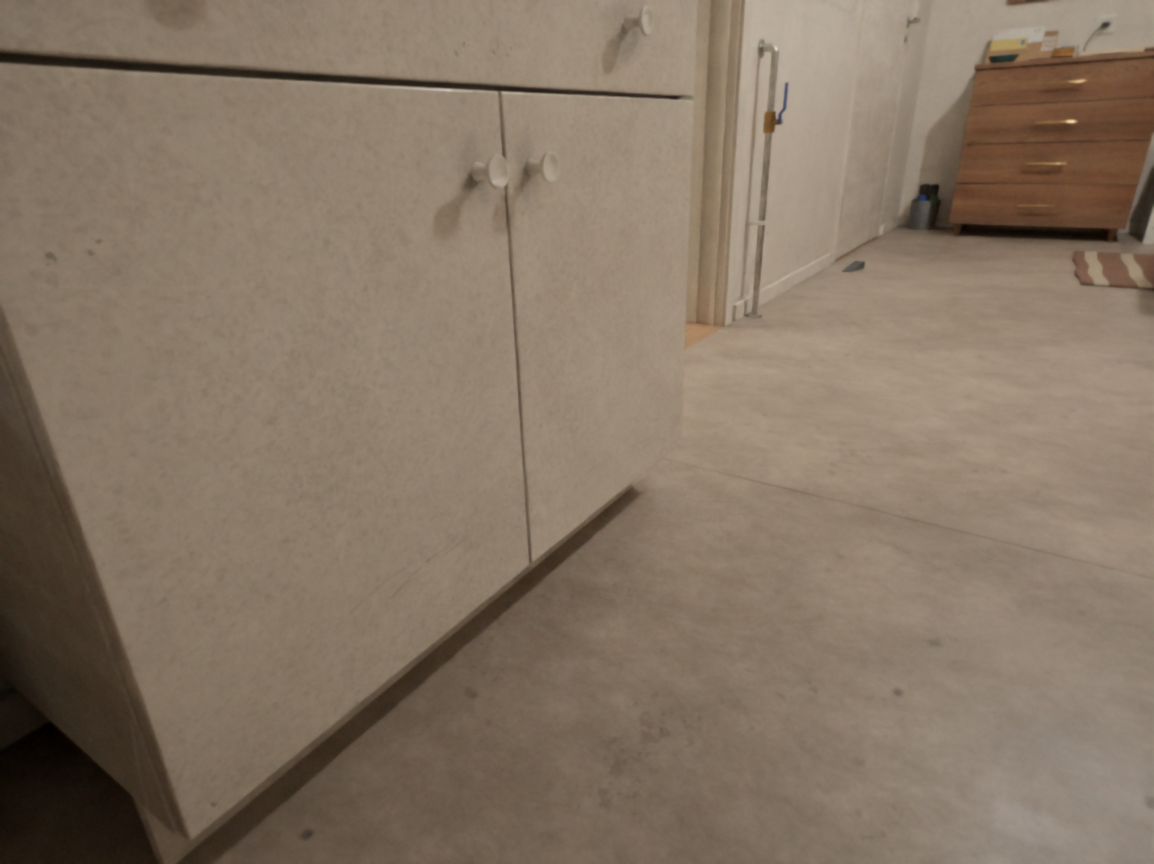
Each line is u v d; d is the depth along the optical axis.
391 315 0.607
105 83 0.399
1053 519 1.106
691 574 0.991
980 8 3.779
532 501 0.852
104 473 0.438
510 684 0.802
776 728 0.735
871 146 3.368
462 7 0.606
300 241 0.519
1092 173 3.417
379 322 0.597
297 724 0.610
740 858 0.606
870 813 0.643
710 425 1.490
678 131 0.977
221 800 0.561
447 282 0.656
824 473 1.270
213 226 0.464
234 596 0.533
